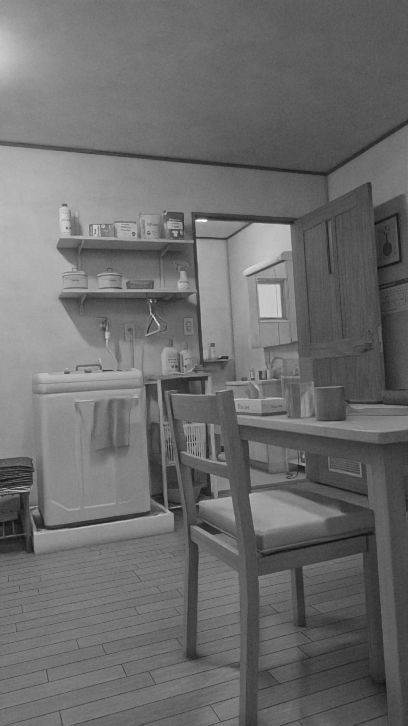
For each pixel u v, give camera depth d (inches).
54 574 94.99
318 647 64.58
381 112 131.72
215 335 238.55
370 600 56.90
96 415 114.23
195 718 52.50
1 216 134.51
